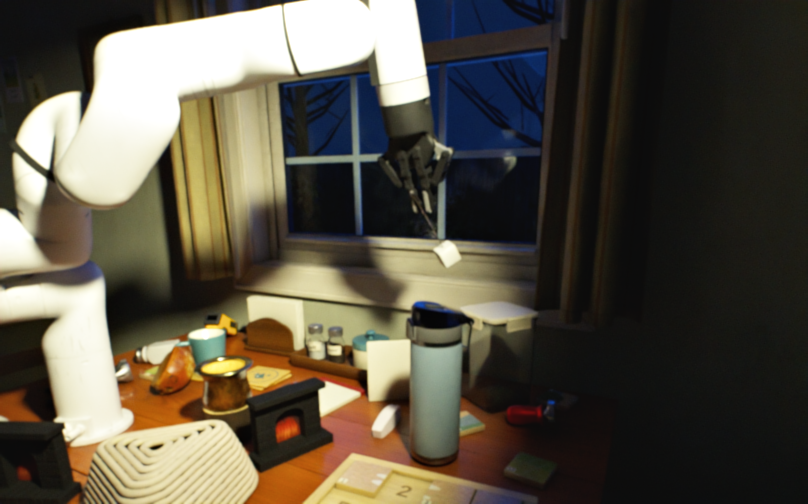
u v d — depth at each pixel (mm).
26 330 1631
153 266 1654
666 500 1044
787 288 857
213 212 1312
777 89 798
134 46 532
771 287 867
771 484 944
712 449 977
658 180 907
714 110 843
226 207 1343
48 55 1641
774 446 925
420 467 728
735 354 918
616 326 1005
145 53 534
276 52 548
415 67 645
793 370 882
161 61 543
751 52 802
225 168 1271
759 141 825
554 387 1099
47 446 638
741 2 793
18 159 597
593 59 768
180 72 555
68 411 790
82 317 767
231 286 1502
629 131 781
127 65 505
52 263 684
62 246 675
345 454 764
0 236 632
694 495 1015
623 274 919
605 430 836
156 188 1552
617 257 835
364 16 558
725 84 828
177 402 953
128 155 544
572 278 859
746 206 855
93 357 791
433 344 671
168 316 1682
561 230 952
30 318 742
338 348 1120
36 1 1602
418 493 658
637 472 1059
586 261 870
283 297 1413
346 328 1333
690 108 858
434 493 641
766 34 788
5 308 702
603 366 1037
